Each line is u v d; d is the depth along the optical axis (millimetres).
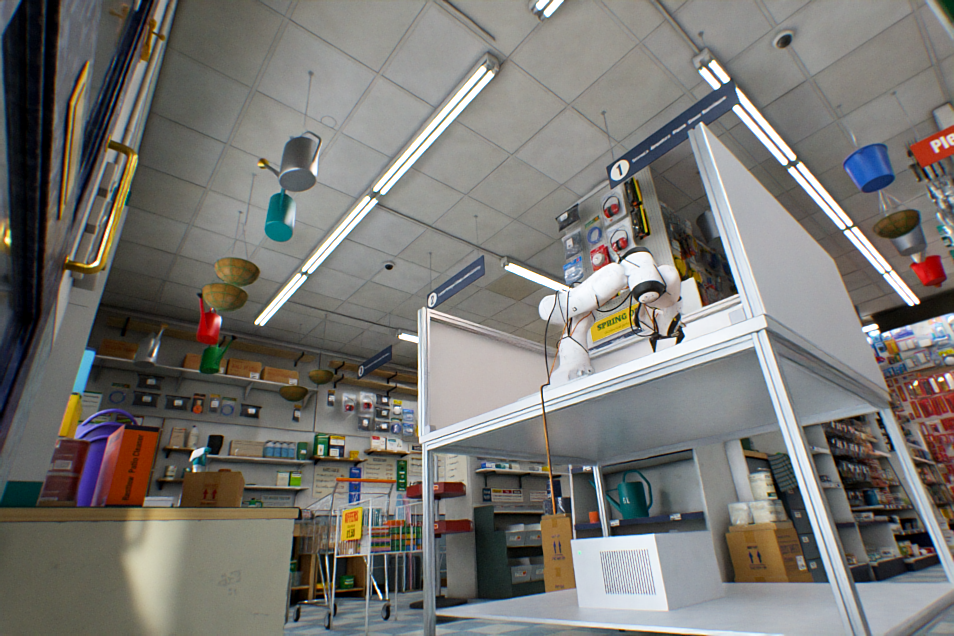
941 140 3283
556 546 3254
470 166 3980
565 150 3881
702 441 2485
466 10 2829
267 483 6064
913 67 3376
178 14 2748
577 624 1428
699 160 1433
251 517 1478
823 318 1629
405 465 7398
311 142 2789
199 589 1334
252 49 2961
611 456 2838
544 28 2956
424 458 2146
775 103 3585
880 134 3936
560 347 1841
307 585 5699
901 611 1230
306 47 2972
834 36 3125
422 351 2343
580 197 4415
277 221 3146
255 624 1388
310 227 4567
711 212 3912
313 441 6627
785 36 3103
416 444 7672
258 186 4034
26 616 1112
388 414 7284
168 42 2890
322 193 4162
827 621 1166
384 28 2896
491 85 3296
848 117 3751
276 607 1436
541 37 3007
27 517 1169
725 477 2793
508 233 4857
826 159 4166
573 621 1440
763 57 3233
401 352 7522
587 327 1875
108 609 1203
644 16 2927
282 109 3367
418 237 4817
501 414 1819
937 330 7190
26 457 1217
